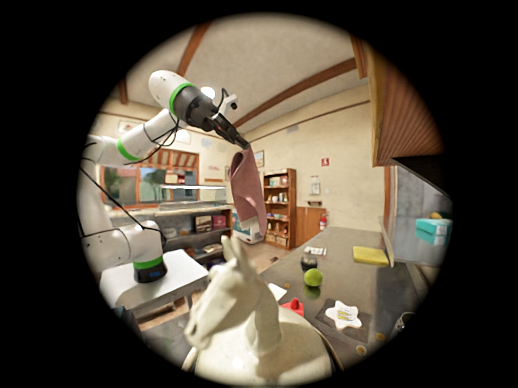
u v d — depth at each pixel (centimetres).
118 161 40.6
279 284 45.7
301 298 37.7
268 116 292.3
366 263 53.9
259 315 9.0
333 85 178.9
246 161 31.7
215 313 6.4
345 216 207.7
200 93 26.0
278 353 8.7
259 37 107.3
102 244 26.1
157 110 212.5
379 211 170.2
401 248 34.1
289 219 257.4
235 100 29.5
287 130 279.9
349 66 126.7
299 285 44.5
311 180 249.2
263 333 9.1
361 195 188.3
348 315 27.7
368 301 31.8
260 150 343.9
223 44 113.1
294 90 189.1
